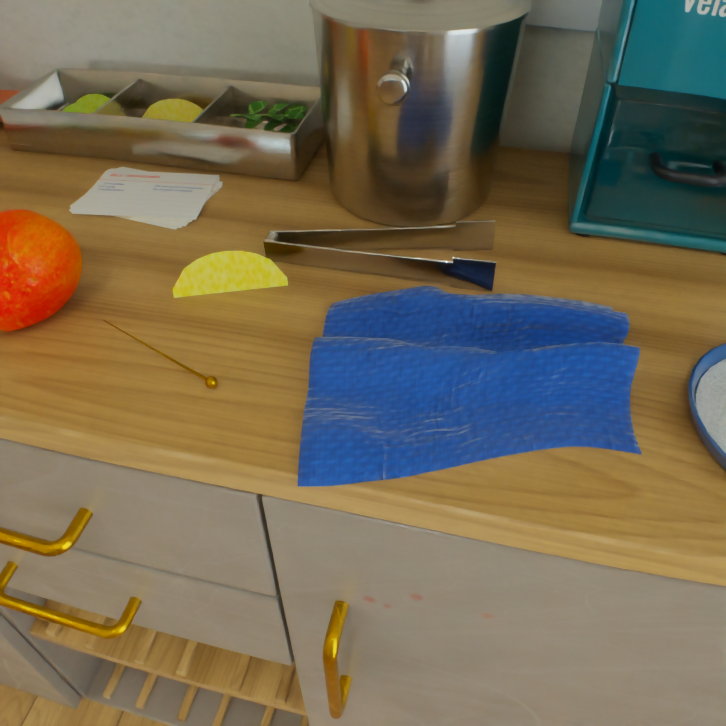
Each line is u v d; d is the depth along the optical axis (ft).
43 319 1.370
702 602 1.085
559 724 1.630
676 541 1.016
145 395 1.245
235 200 1.784
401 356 1.232
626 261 1.576
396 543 1.178
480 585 1.211
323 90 1.575
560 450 1.150
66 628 2.515
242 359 1.319
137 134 1.870
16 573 1.806
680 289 1.495
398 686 1.682
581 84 1.920
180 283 1.461
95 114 1.858
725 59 1.278
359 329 1.368
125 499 1.309
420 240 1.585
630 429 1.178
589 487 1.093
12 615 2.384
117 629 1.619
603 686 1.407
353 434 1.137
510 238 1.649
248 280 1.485
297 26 1.997
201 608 1.623
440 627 1.375
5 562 1.766
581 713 1.546
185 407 1.222
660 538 1.020
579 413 1.207
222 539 1.330
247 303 1.453
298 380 1.275
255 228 1.681
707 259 1.585
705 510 1.057
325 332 1.366
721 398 1.211
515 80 1.958
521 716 1.643
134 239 1.640
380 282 1.513
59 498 1.382
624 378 1.199
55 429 1.184
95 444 1.180
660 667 1.286
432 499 1.073
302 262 1.551
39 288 1.280
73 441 1.192
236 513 1.240
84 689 2.991
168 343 1.354
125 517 1.366
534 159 1.966
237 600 1.531
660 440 1.167
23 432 1.215
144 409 1.218
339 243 1.588
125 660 2.430
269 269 1.487
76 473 1.283
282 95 2.041
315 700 1.932
